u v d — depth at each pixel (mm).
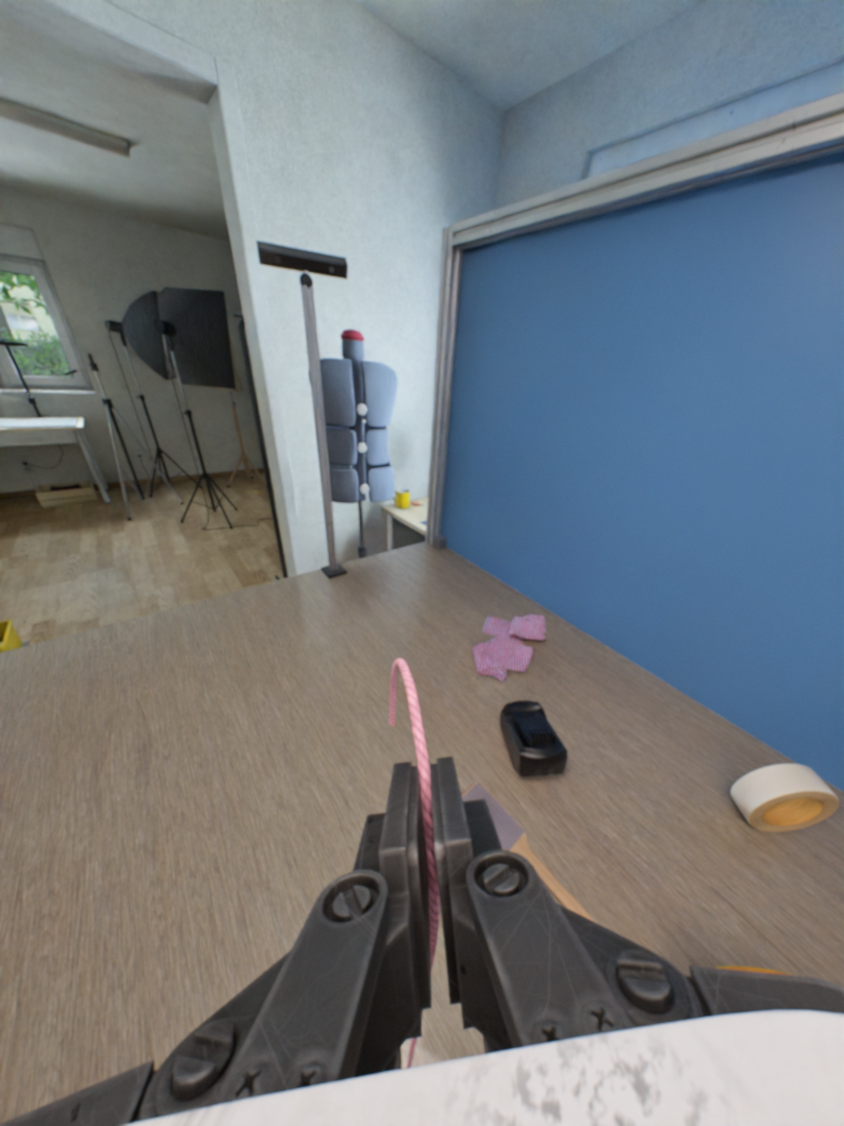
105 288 3322
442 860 66
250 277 1240
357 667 751
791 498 544
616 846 496
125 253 3308
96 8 852
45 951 373
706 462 615
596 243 657
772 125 440
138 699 645
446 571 1134
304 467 1659
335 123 1217
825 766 598
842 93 396
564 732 649
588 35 1172
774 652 611
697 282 562
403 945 58
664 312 605
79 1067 315
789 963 406
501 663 770
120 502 3631
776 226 484
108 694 649
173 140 1969
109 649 744
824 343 478
